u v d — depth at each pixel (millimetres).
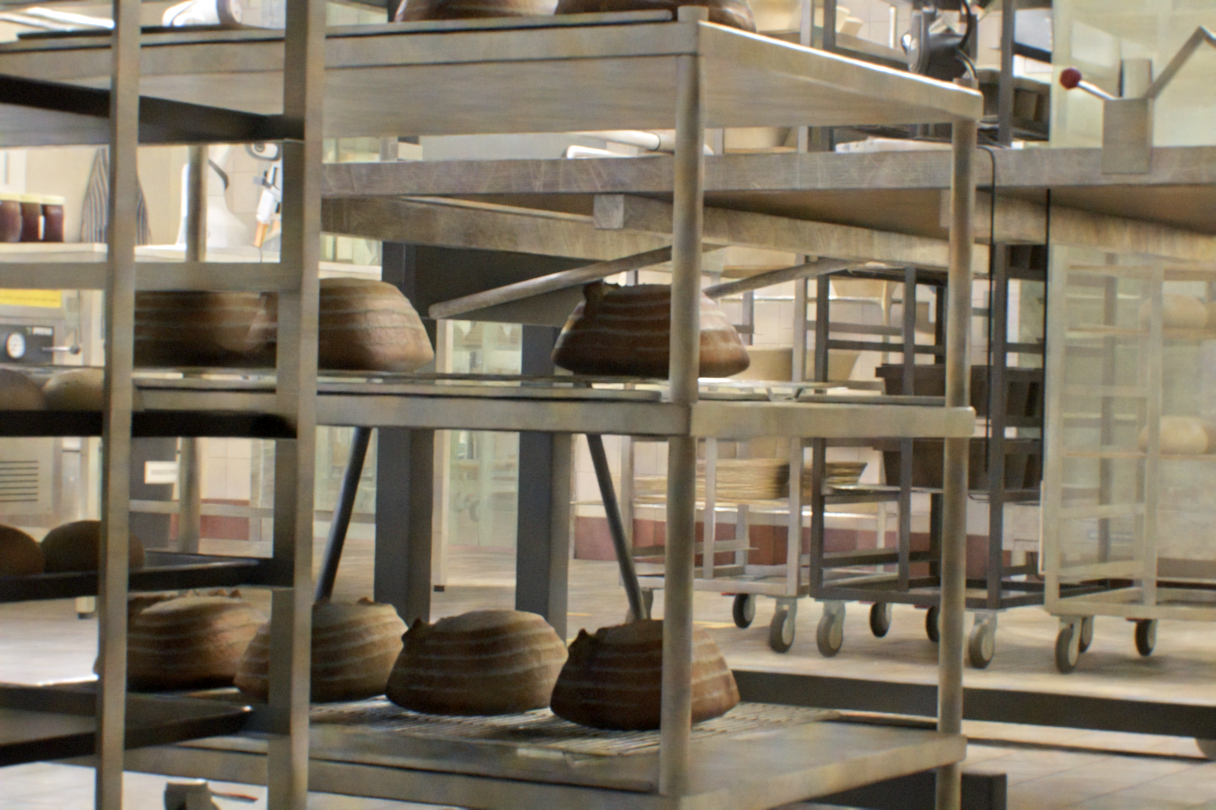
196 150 3491
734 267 6865
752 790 2609
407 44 2634
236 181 11096
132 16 2131
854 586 6856
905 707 5188
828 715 2976
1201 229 4786
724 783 2583
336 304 2953
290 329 2311
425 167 4271
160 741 2220
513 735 2727
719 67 2579
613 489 5341
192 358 3018
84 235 10478
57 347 9395
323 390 2678
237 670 2969
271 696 2317
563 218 4888
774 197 4261
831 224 4693
